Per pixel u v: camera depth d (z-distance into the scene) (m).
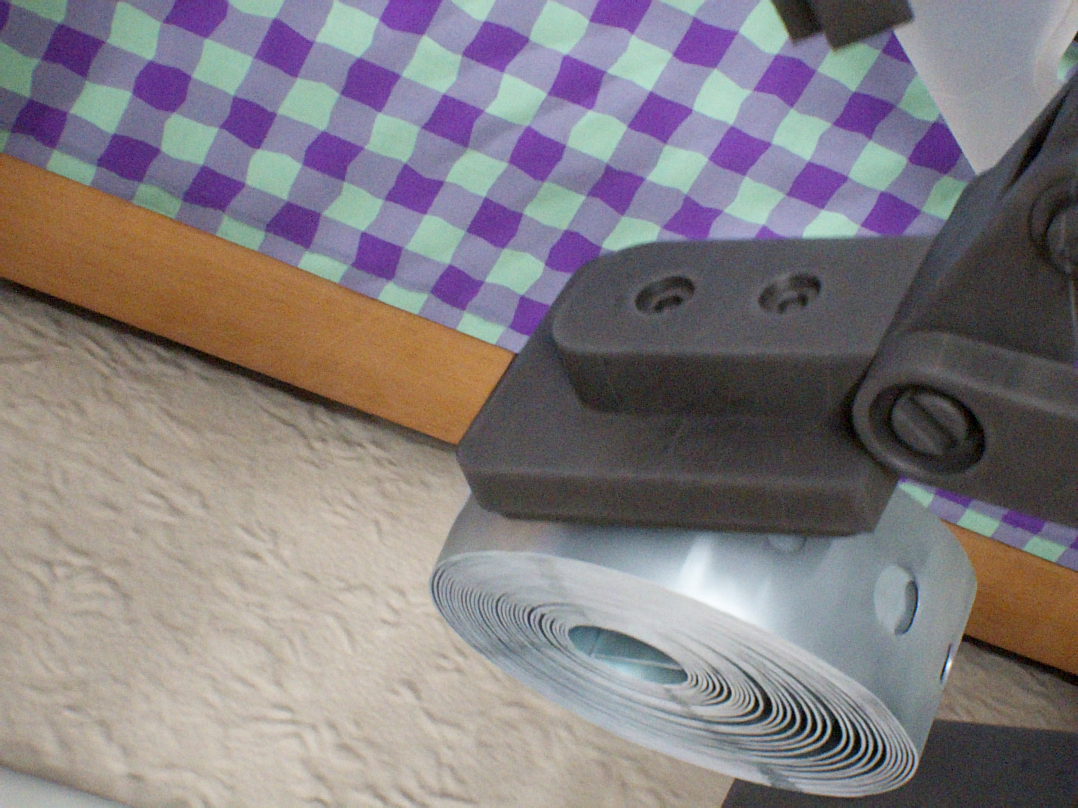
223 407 0.613
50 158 0.570
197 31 0.549
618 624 0.217
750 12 0.552
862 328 0.185
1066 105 0.168
